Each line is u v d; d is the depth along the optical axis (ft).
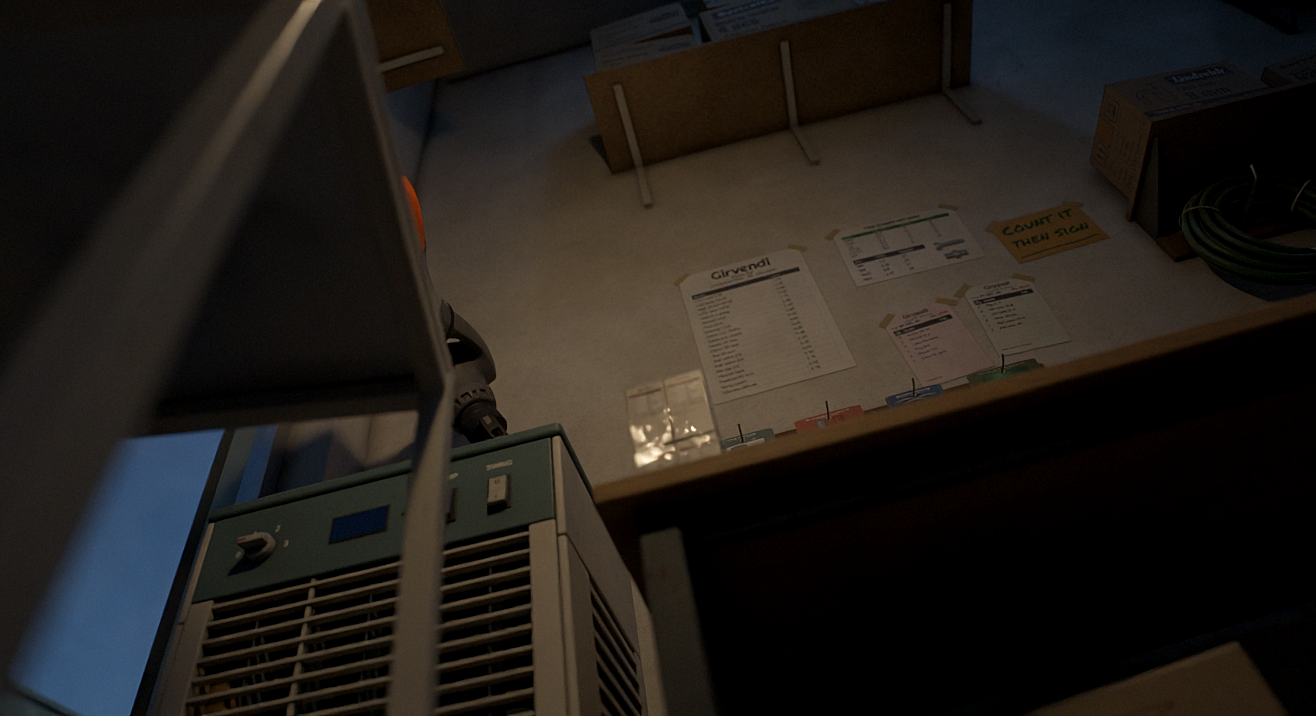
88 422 0.552
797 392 5.003
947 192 6.161
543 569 2.748
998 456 2.043
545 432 3.202
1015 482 2.362
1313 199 4.840
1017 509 2.478
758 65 6.839
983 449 2.068
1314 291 4.690
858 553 2.493
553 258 6.601
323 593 3.727
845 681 3.223
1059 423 2.073
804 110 7.215
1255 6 7.369
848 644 2.967
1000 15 8.218
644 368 5.441
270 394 2.085
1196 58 6.881
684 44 7.085
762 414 4.934
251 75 0.965
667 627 1.867
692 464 2.121
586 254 6.542
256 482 4.622
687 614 1.881
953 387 4.695
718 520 2.086
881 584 2.669
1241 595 3.302
